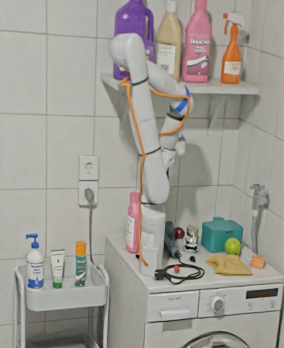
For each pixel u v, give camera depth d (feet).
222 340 9.576
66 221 10.411
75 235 10.533
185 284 9.240
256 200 10.184
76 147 10.114
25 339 10.648
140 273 9.412
